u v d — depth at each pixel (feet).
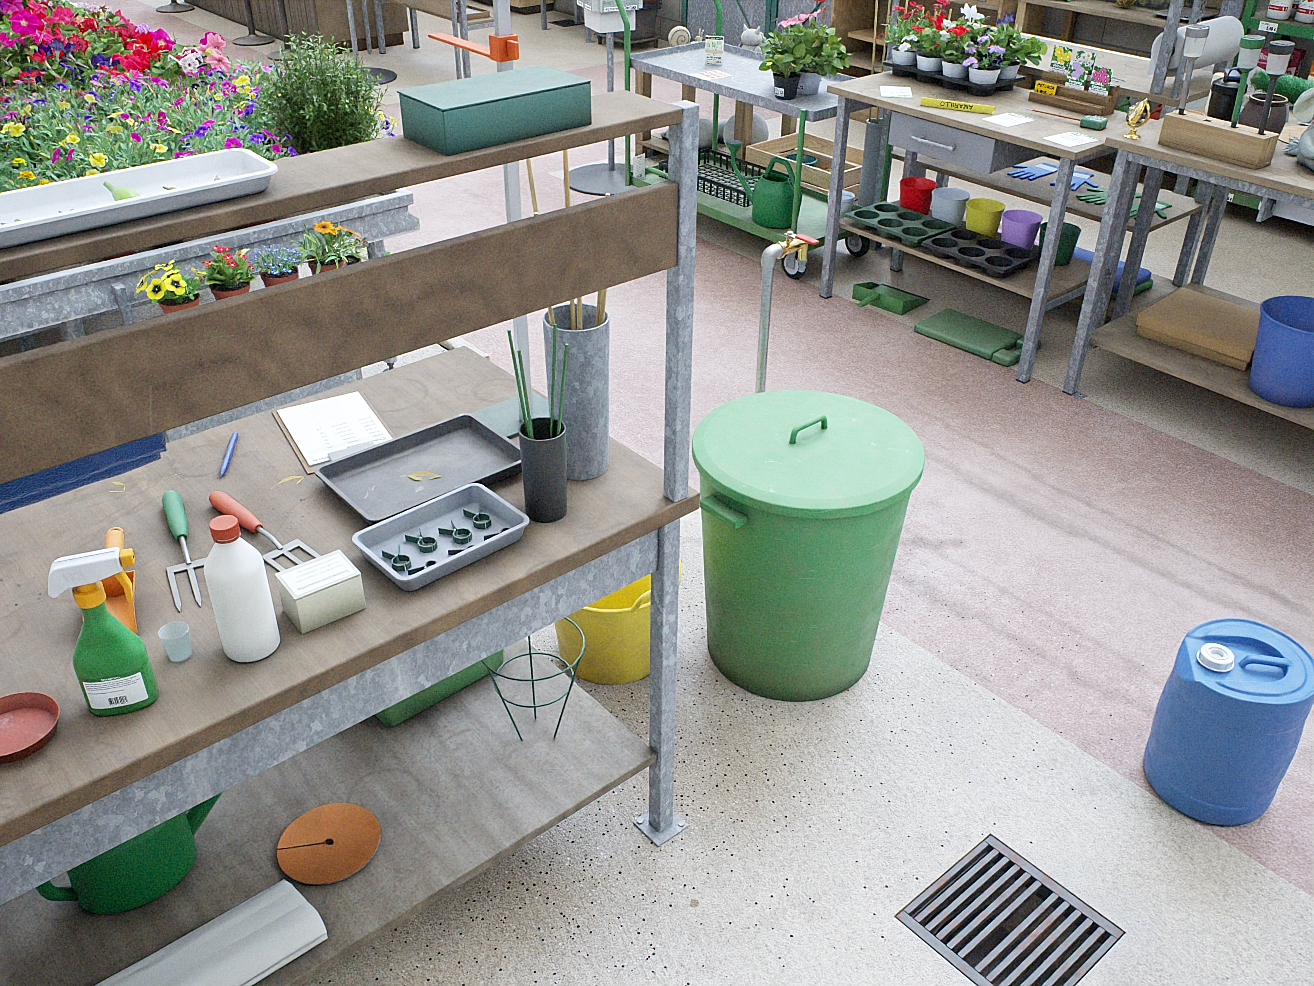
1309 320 11.361
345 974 6.655
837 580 7.875
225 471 6.229
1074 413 12.312
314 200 4.015
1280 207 10.547
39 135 10.877
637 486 6.188
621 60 25.339
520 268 4.749
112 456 4.161
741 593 8.132
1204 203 13.796
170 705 4.759
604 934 6.899
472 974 6.666
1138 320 12.344
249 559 4.773
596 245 4.966
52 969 5.849
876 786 7.900
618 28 17.043
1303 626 9.390
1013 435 11.907
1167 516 10.698
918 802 7.786
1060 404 12.475
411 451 6.435
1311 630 9.349
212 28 27.504
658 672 6.791
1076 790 7.892
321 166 4.218
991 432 11.952
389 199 11.390
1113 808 7.764
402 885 6.301
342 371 4.398
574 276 4.958
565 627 8.501
